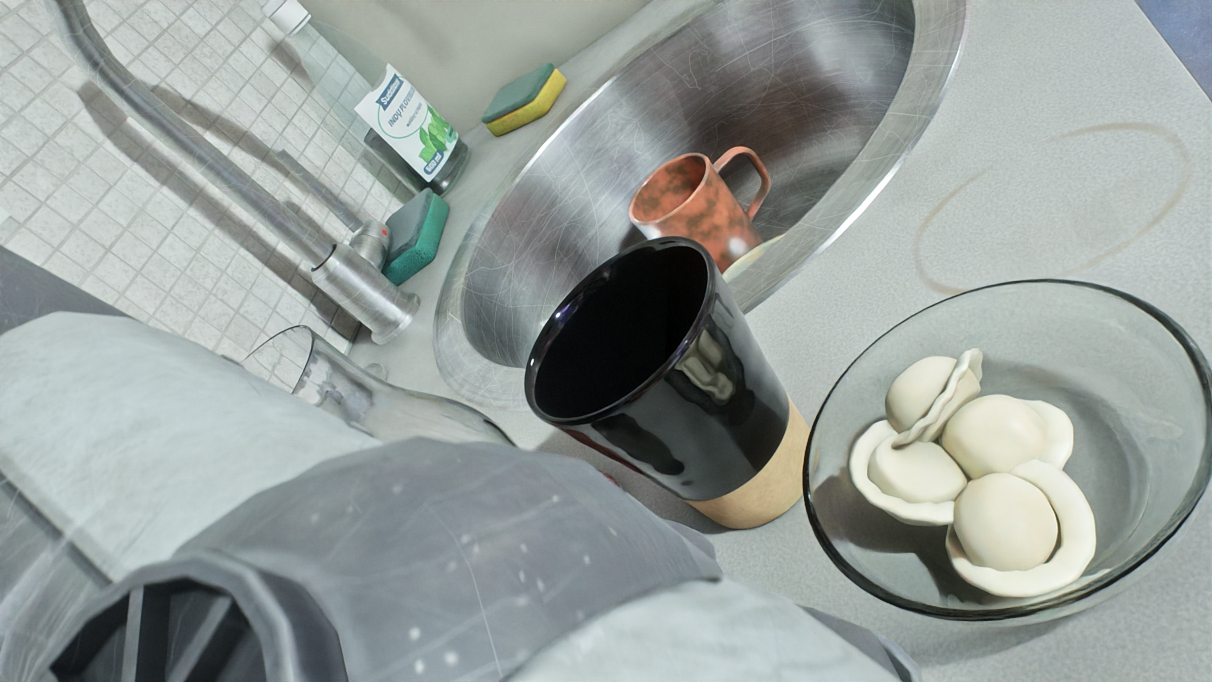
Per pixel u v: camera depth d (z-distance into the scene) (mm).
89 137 644
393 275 777
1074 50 392
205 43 772
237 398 59
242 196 645
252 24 829
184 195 690
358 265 692
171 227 670
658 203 758
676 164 741
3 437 57
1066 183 345
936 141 415
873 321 366
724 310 285
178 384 59
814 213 438
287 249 754
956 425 274
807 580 306
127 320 74
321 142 842
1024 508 246
